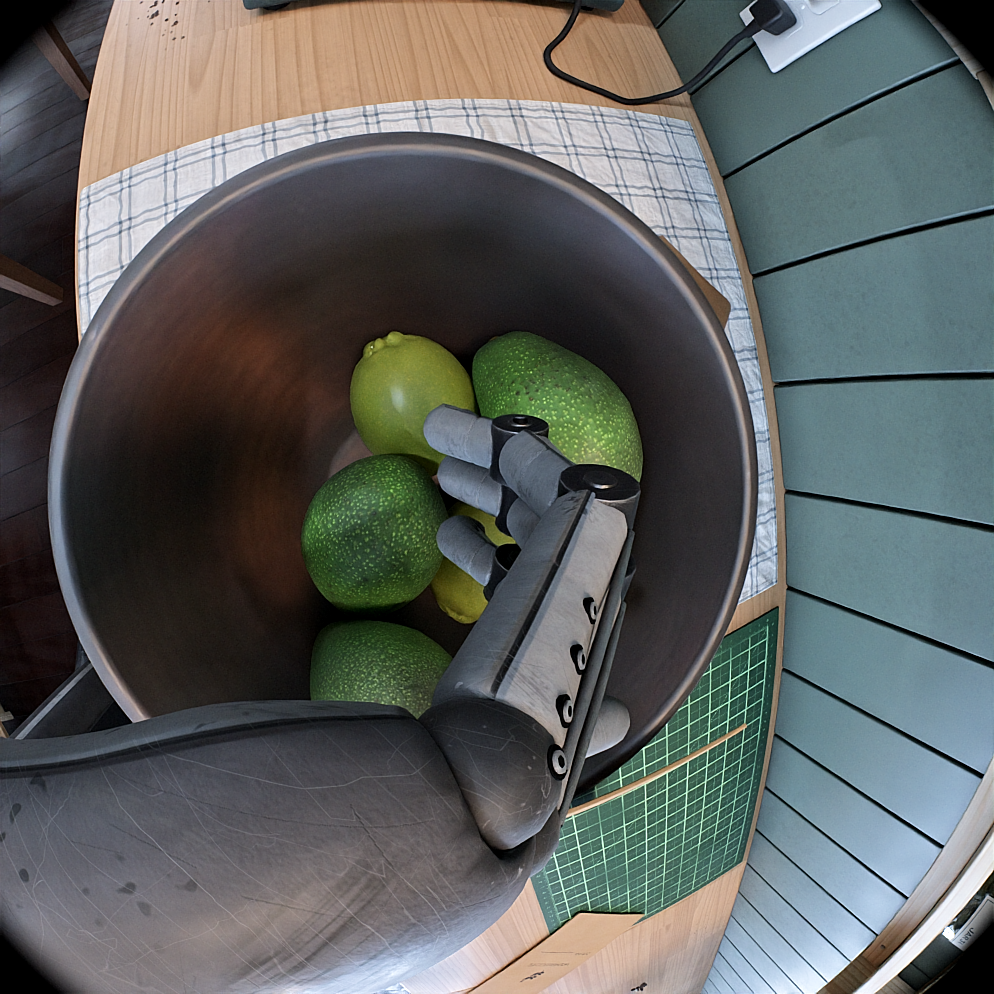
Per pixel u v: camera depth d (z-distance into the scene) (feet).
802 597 1.172
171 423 0.512
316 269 0.547
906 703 0.795
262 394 0.657
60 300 2.630
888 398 0.766
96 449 0.388
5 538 2.753
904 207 0.549
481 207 0.504
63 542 0.349
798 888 1.163
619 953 1.431
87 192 0.594
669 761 1.207
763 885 1.397
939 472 0.672
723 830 1.395
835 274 0.797
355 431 0.803
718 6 0.644
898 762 0.801
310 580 0.772
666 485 0.693
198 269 0.405
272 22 0.627
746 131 0.835
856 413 0.868
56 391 2.804
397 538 0.551
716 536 0.619
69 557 0.354
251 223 0.407
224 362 0.557
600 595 0.204
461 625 0.835
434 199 0.487
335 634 0.581
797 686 1.226
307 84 0.700
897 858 0.728
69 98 2.130
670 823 1.275
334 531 0.550
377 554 0.548
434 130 0.796
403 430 0.631
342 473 0.590
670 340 0.579
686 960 1.695
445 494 0.863
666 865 1.331
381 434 0.642
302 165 0.370
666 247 0.492
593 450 0.548
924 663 0.745
